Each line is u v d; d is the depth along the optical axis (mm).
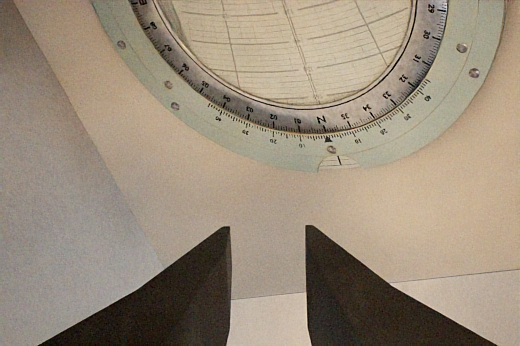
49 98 465
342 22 326
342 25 327
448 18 307
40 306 443
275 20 336
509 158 332
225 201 393
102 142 404
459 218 353
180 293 169
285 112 351
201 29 350
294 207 381
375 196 363
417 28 314
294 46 338
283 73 346
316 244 194
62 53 388
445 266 366
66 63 389
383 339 148
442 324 153
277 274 403
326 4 325
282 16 334
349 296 166
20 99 452
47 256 451
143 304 164
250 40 344
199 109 366
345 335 160
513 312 836
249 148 367
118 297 481
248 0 336
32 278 442
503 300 824
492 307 805
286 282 403
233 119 362
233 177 385
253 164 378
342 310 161
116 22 361
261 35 341
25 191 446
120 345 148
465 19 305
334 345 171
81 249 467
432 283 732
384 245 373
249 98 354
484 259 357
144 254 500
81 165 475
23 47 458
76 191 470
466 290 773
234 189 388
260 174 379
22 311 435
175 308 162
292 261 396
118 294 482
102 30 374
